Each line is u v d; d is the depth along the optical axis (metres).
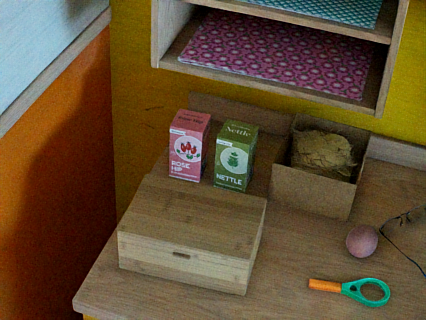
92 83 1.543
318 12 1.075
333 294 1.209
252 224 1.201
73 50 1.385
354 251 1.251
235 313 1.165
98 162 1.700
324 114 1.518
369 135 1.440
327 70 1.205
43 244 1.484
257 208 1.234
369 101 1.155
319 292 1.212
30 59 1.230
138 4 1.495
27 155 1.313
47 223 1.481
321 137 1.376
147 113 1.676
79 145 1.556
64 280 1.655
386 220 1.368
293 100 1.522
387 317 1.172
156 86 1.617
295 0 1.105
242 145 1.330
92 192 1.708
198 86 1.580
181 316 1.154
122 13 1.522
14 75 1.187
